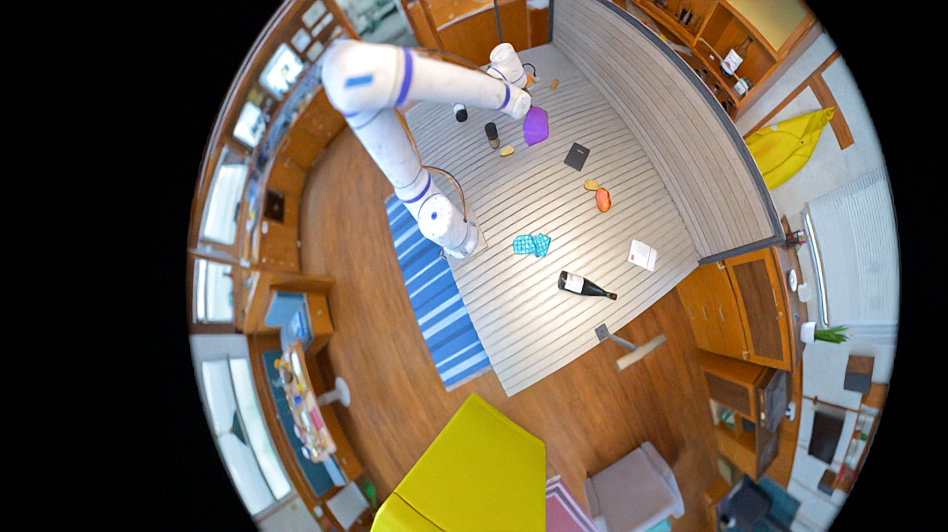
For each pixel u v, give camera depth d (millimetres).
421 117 1072
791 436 668
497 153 1039
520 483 1022
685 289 1544
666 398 1653
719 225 761
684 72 493
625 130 1057
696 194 827
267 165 980
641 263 979
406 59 233
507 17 981
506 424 1539
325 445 876
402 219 1781
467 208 1013
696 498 1514
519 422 1642
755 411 875
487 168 1031
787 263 604
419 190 659
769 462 798
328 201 1823
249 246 813
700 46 514
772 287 675
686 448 1597
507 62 564
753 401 906
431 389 1659
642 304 976
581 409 1653
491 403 1655
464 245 900
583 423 1641
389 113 376
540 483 1112
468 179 1027
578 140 1047
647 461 1265
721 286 1106
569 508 1549
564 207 1013
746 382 973
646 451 1362
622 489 1149
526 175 1027
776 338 694
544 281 985
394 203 1797
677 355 1686
